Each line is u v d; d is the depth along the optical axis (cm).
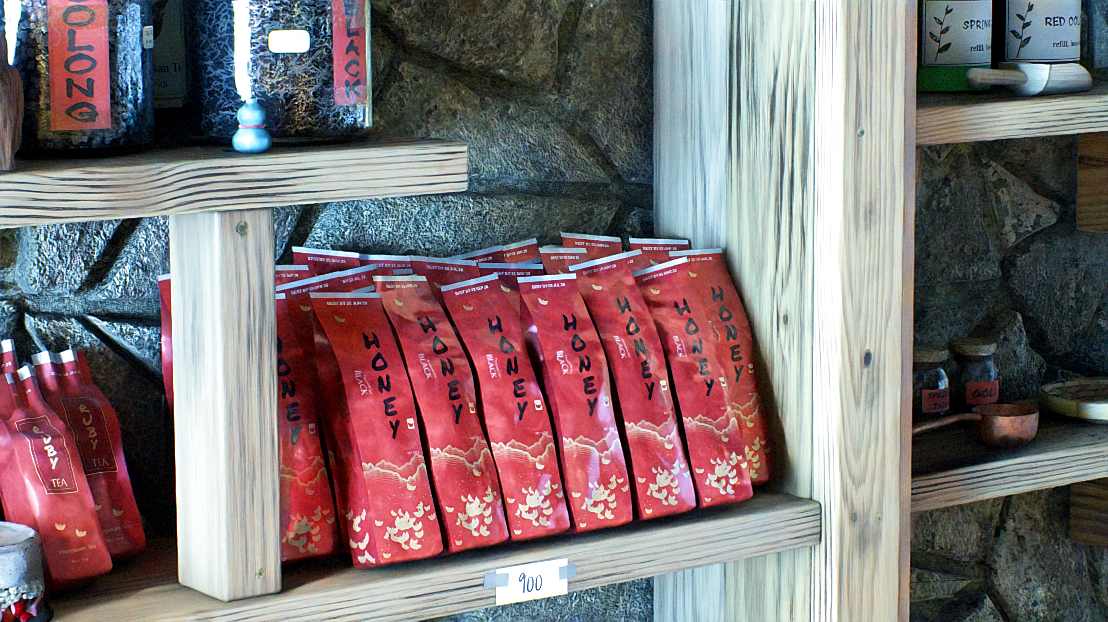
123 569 251.1
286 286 257.4
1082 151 334.4
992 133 290.3
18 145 224.0
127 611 236.2
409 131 279.0
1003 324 333.4
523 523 256.7
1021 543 339.1
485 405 257.5
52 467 242.6
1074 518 341.0
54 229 254.8
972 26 303.7
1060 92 301.1
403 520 248.8
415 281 260.7
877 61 272.5
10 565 228.9
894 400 279.3
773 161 279.0
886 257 276.3
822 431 276.7
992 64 314.3
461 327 260.1
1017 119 292.3
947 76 303.8
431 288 264.8
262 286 237.1
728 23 282.7
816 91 272.8
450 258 273.8
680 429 270.7
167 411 261.7
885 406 278.6
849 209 272.5
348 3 242.7
